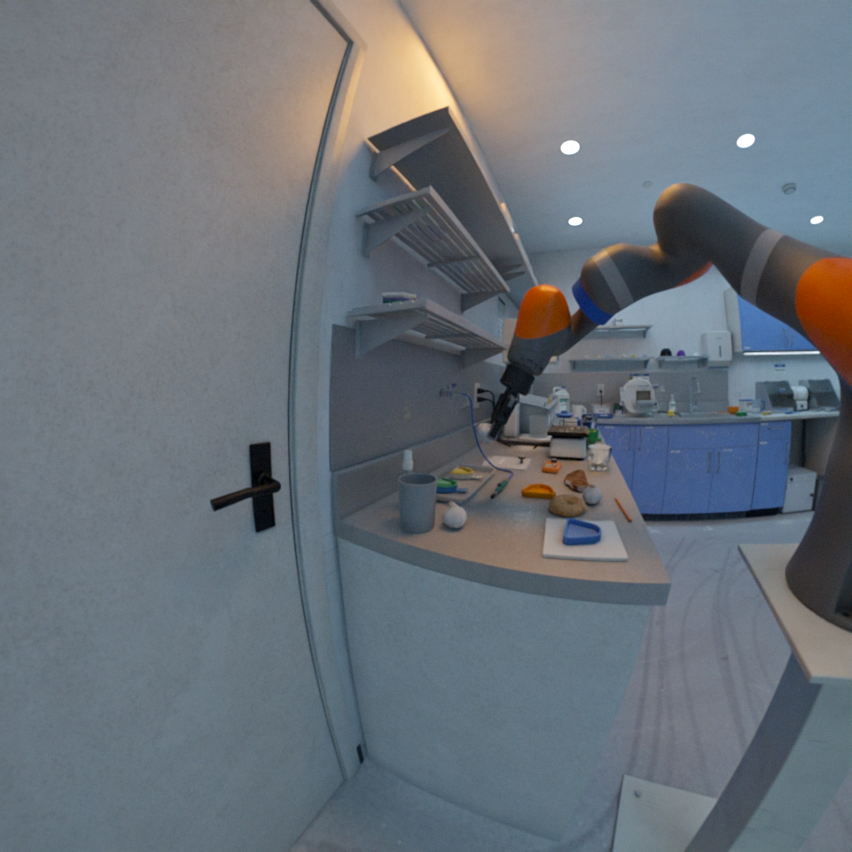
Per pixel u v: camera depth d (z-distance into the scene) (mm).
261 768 260
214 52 285
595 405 2831
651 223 2346
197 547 313
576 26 825
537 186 2077
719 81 839
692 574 1306
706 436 1949
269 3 341
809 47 455
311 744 379
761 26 499
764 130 977
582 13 758
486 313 1662
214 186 349
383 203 628
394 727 474
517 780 336
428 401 1000
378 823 313
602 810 305
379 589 513
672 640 876
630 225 2450
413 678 466
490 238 1271
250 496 357
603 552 422
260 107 396
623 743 489
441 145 716
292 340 513
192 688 230
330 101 557
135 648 185
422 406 961
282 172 466
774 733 152
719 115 1032
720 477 1854
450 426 1166
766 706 391
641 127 1318
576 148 1611
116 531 213
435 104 1079
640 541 447
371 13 634
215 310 374
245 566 380
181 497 306
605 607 346
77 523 171
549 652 369
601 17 753
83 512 180
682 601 1110
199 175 323
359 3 577
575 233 2755
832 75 488
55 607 121
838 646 108
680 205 430
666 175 1672
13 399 126
